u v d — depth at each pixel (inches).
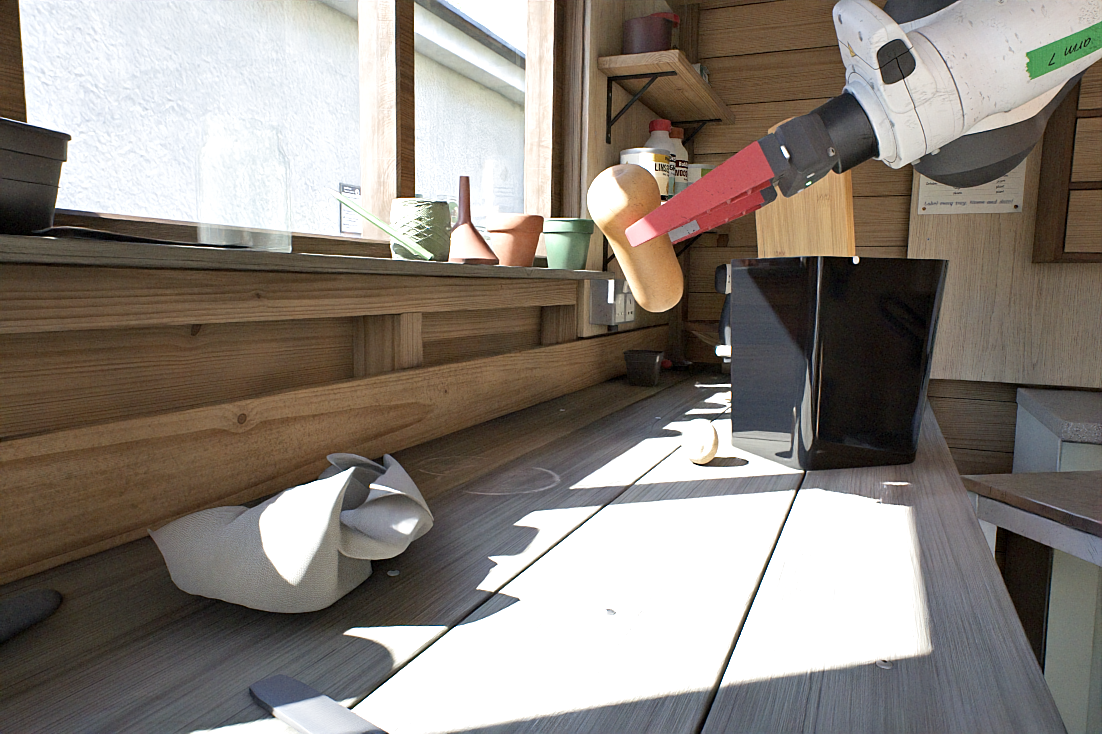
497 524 25.04
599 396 53.69
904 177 73.68
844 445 33.32
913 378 33.99
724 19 78.45
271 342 32.56
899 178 73.85
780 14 76.45
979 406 73.12
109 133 101.95
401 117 37.67
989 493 40.79
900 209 74.05
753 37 77.58
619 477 31.37
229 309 26.72
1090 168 57.24
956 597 19.90
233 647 16.53
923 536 24.70
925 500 28.88
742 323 36.36
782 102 77.11
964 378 70.45
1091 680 53.84
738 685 15.29
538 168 55.44
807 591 20.05
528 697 14.70
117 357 26.09
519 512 26.38
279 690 14.52
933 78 22.09
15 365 23.10
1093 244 57.58
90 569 20.81
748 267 35.72
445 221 35.29
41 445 20.32
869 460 33.87
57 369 24.26
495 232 44.46
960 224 69.45
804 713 14.36
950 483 31.47
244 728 13.60
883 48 21.37
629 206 24.00
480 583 20.15
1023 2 21.82
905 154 23.35
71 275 21.54
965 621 18.49
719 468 33.23
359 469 22.80
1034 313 67.99
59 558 20.95
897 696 15.04
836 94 75.22
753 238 79.33
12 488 19.72
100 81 100.49
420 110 167.81
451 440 38.06
